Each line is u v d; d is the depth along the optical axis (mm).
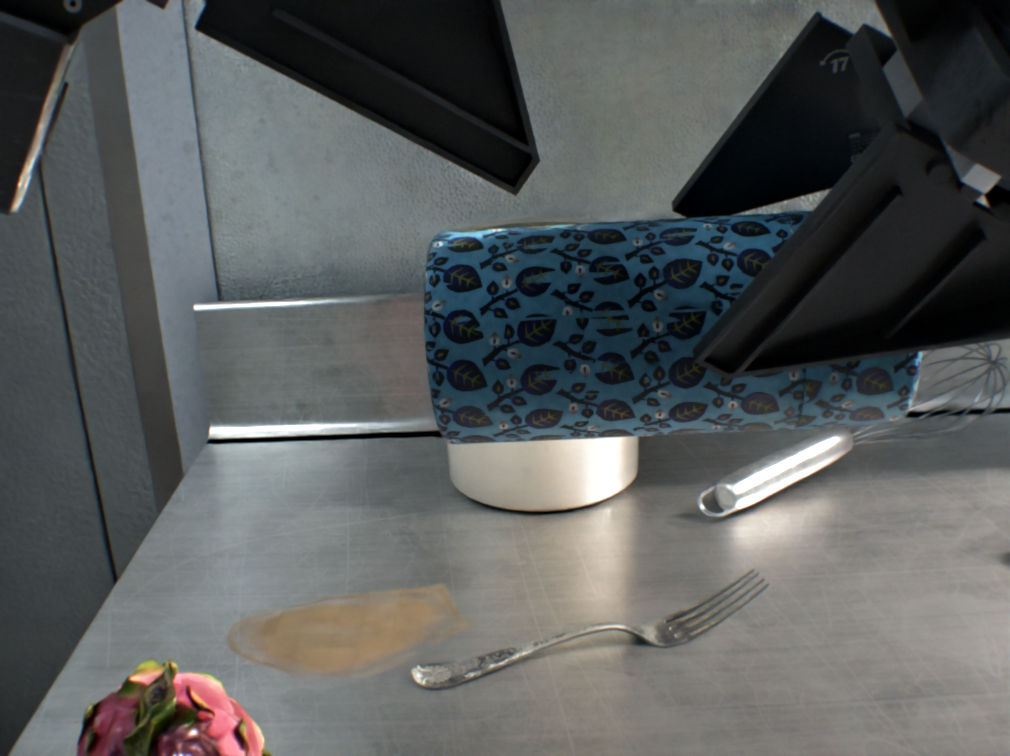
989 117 216
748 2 793
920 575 625
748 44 803
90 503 938
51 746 511
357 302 837
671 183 840
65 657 993
